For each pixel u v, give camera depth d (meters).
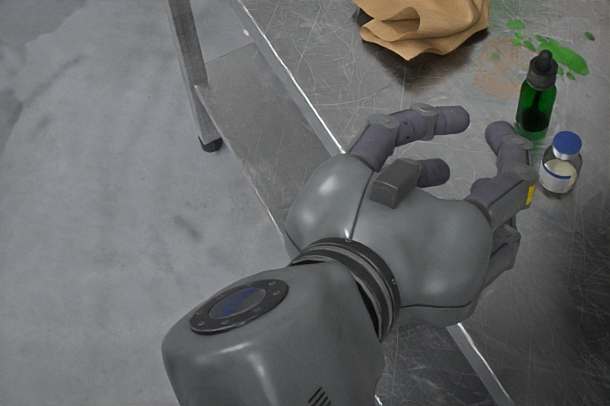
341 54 0.907
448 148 0.823
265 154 1.612
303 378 0.392
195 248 1.765
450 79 0.870
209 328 0.410
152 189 1.861
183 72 1.721
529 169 0.567
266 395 0.388
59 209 1.863
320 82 0.889
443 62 0.883
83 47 2.129
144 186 1.869
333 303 0.420
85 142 1.959
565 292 0.727
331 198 0.526
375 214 0.495
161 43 2.103
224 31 2.098
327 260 0.467
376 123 0.603
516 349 0.704
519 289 0.733
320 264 0.450
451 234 0.498
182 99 1.993
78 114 2.008
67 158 1.939
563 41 0.879
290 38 0.929
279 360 0.388
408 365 1.348
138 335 1.671
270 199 1.555
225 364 0.390
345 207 0.508
